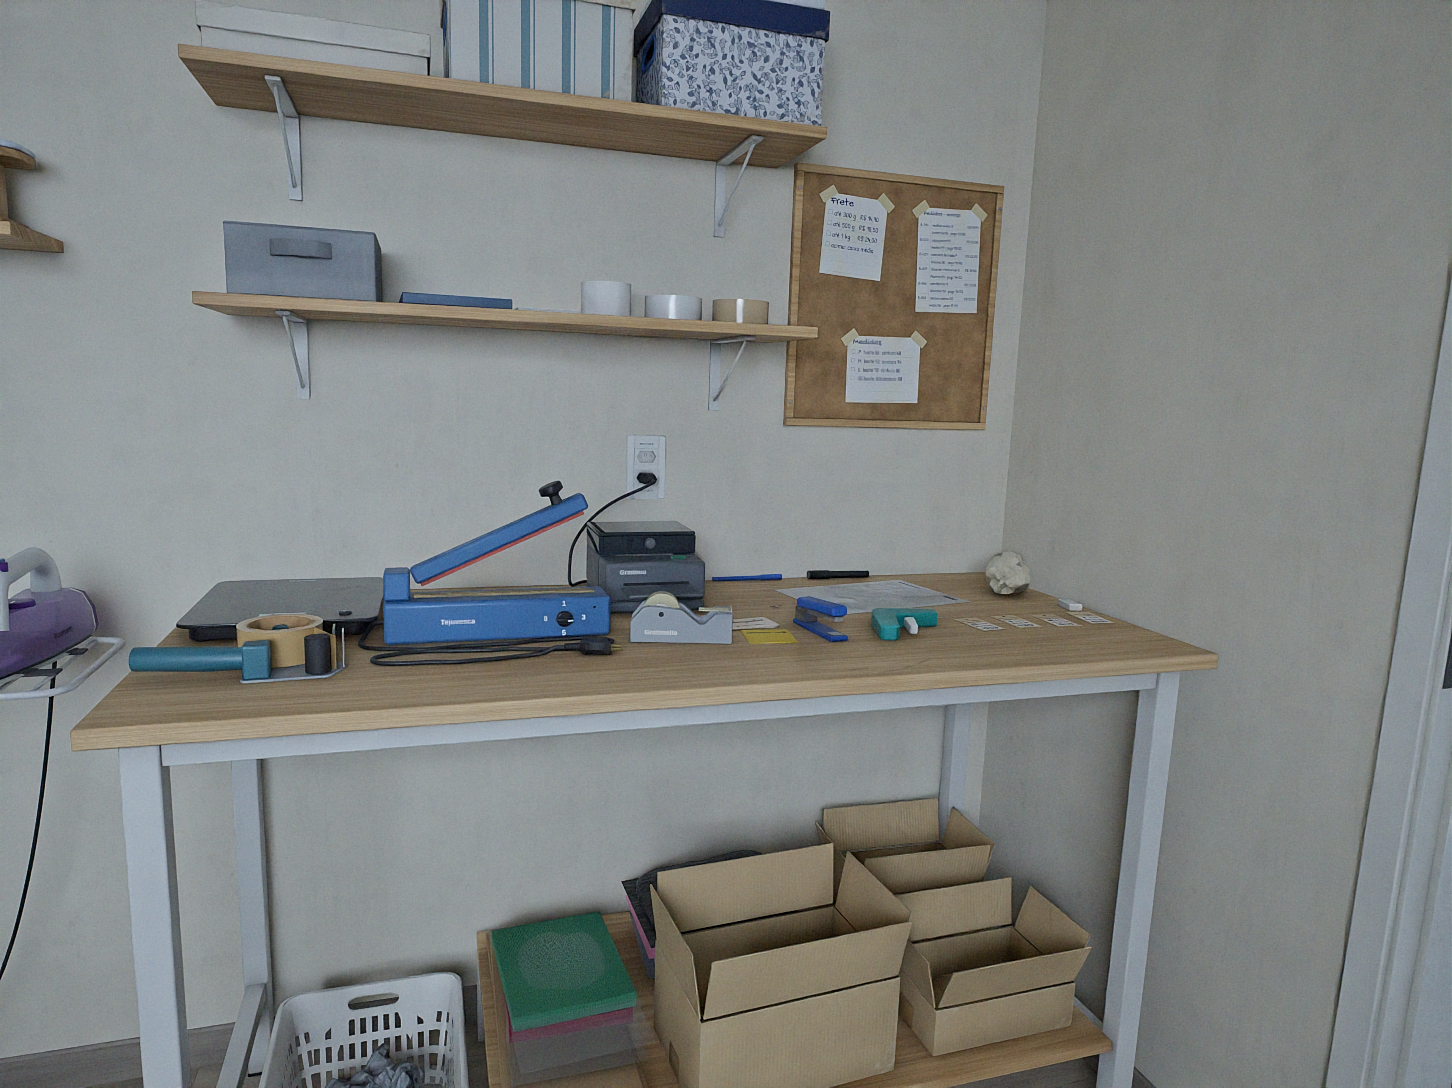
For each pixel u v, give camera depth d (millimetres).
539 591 1398
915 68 1810
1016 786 2014
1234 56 1441
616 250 1696
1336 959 1303
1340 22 1274
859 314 1845
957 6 1815
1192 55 1519
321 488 1613
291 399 1575
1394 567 1215
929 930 1691
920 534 1984
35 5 1384
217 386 1539
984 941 1733
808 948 1349
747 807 1968
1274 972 1401
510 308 1438
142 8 1423
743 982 1329
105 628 1548
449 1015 1673
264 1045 1687
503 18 1373
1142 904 1518
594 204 1671
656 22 1472
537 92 1390
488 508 1704
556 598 1378
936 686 1281
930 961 1700
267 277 1337
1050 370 1879
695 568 1569
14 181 1411
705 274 1753
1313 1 1311
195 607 1368
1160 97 1587
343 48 1319
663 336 1711
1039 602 1743
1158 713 1461
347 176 1545
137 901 1053
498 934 1646
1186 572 1550
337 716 1047
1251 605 1428
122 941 1637
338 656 1255
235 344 1536
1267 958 1412
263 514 1592
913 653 1369
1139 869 1503
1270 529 1394
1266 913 1412
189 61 1264
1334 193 1286
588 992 1498
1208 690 1510
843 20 1752
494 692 1133
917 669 1289
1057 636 1497
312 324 1566
